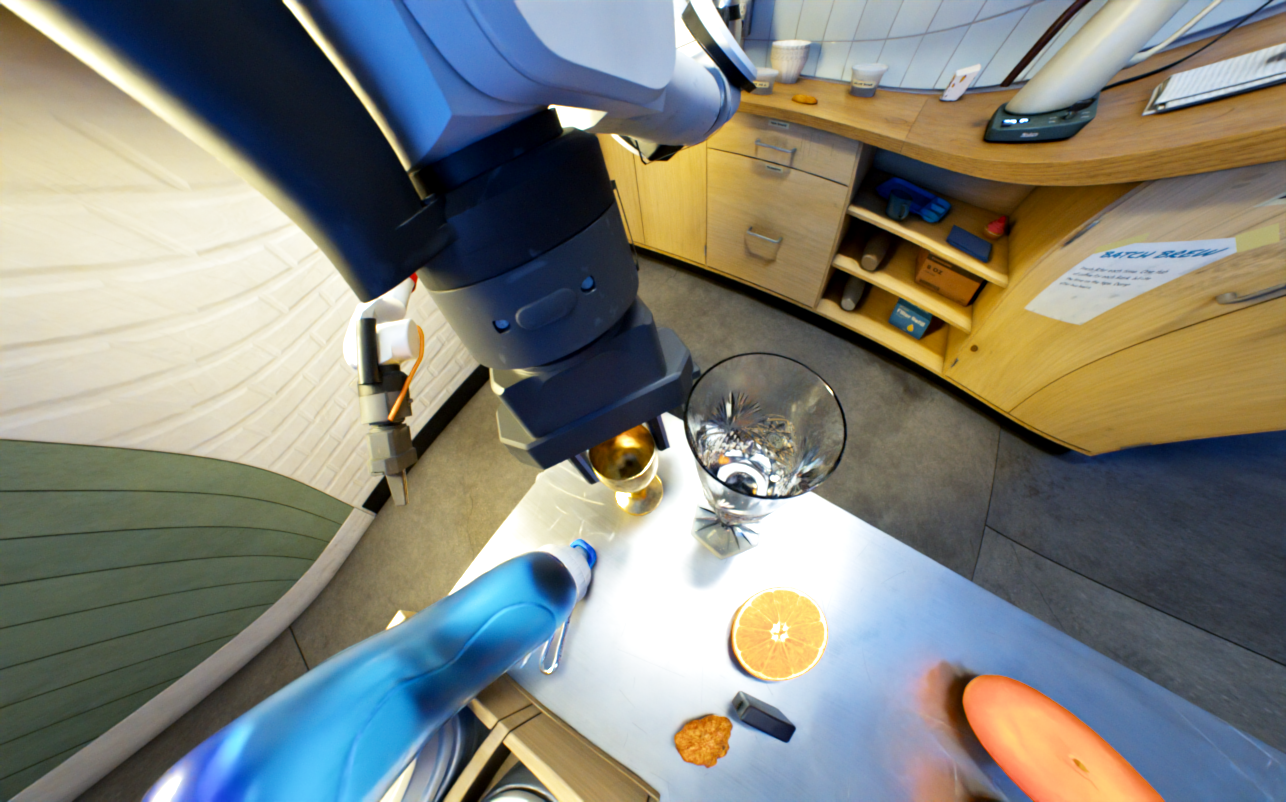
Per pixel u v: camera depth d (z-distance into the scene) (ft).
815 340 5.043
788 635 0.766
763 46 3.622
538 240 0.350
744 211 4.255
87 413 2.000
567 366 0.521
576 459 0.759
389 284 0.282
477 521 4.122
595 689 0.817
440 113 0.224
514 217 0.321
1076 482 3.574
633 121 0.473
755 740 0.716
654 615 0.910
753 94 3.157
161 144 1.794
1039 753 0.556
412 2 0.181
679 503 1.060
